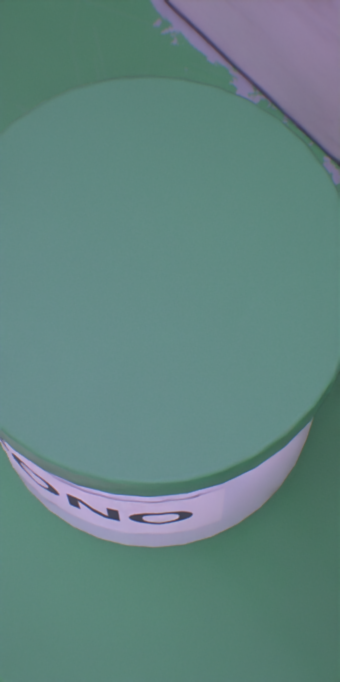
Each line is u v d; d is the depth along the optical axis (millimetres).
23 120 466
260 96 595
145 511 497
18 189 461
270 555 560
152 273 456
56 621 556
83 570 560
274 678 552
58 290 455
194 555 560
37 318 453
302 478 566
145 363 450
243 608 557
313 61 545
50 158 463
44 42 600
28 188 461
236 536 562
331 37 521
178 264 456
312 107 574
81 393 449
